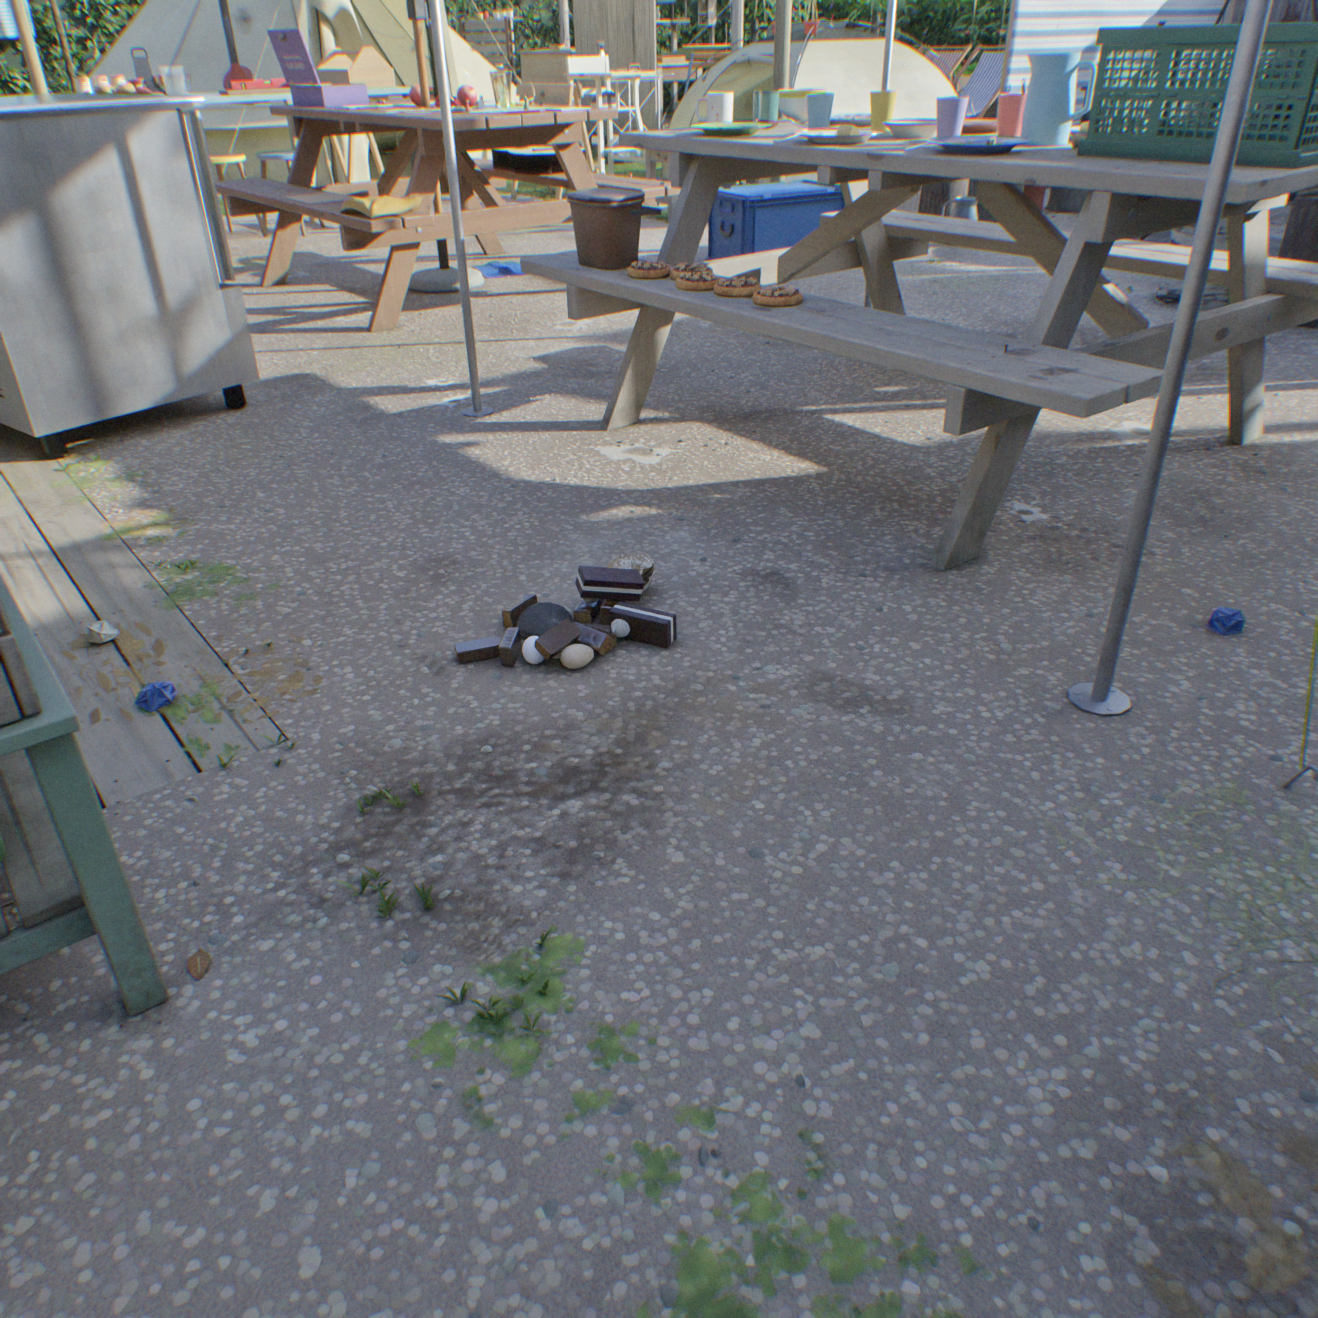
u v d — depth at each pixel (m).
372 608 2.101
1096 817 1.494
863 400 3.221
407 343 3.969
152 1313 0.935
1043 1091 1.110
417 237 4.059
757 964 1.271
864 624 1.998
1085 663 1.857
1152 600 2.055
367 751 1.675
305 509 2.561
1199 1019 1.186
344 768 1.636
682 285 2.555
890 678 1.828
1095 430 2.932
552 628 1.872
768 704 1.761
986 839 1.458
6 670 0.984
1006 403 2.021
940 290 4.569
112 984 1.265
